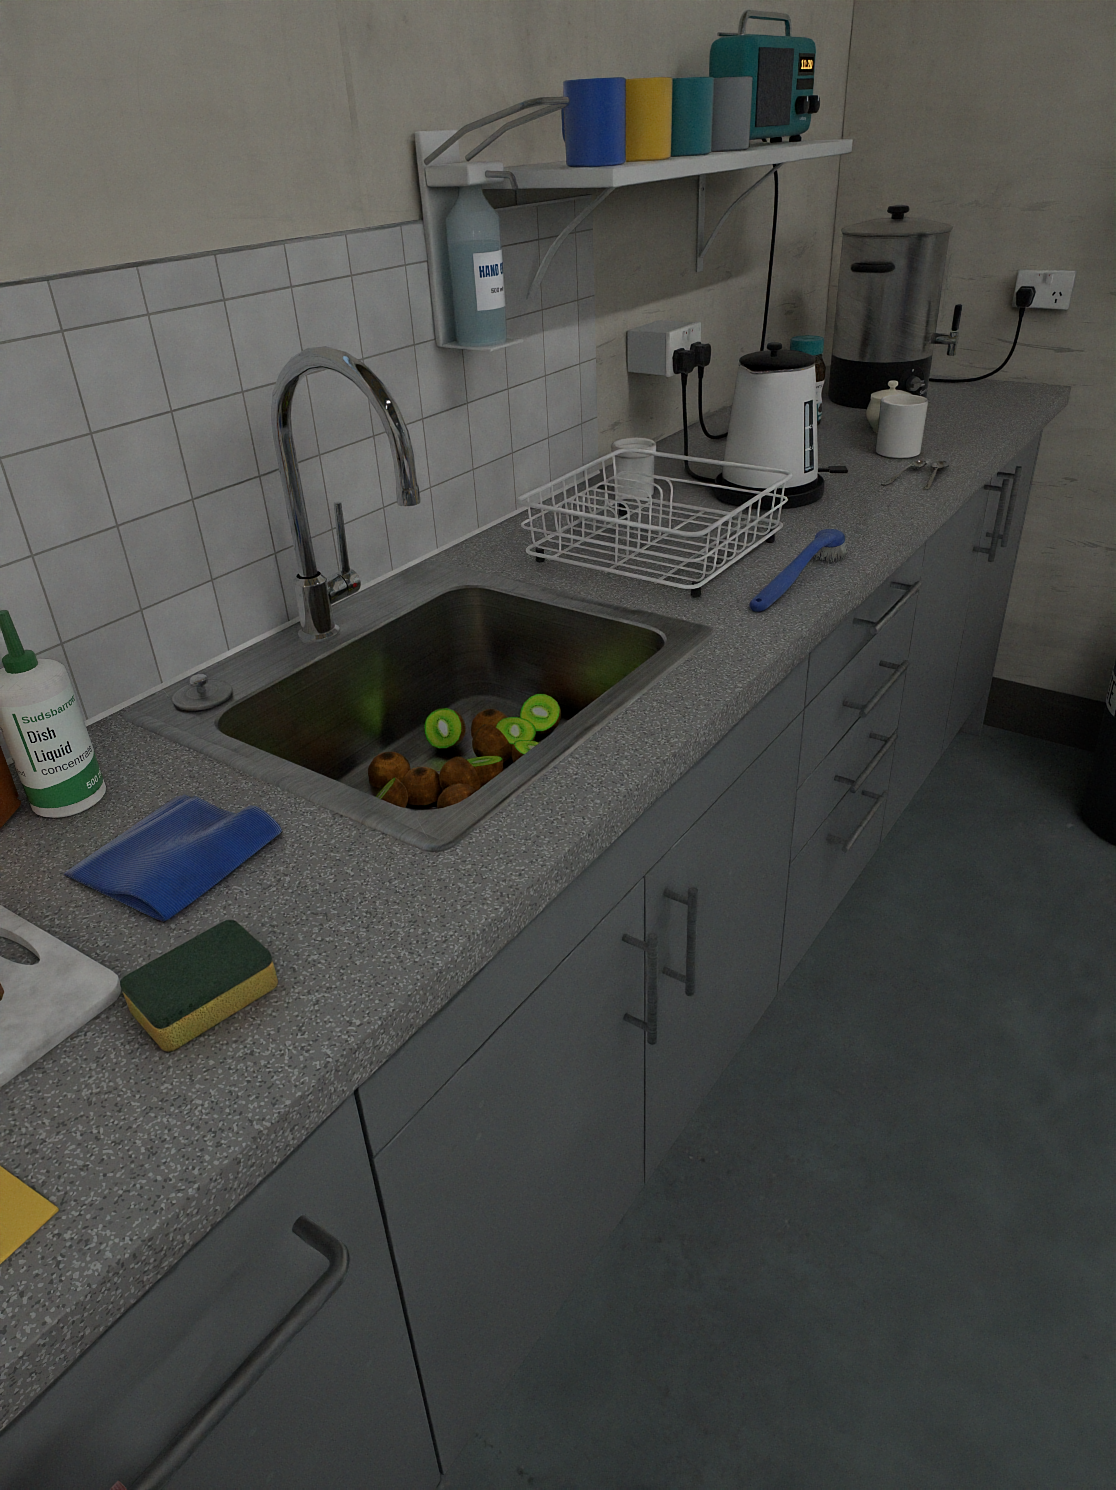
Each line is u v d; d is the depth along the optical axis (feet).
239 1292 2.479
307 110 3.833
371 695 4.399
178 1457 1.959
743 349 7.251
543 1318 4.183
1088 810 7.728
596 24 5.030
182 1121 2.209
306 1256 2.671
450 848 2.996
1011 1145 5.437
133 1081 2.310
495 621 4.710
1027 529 8.105
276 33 3.644
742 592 4.481
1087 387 7.413
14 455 3.264
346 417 4.358
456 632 4.752
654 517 5.365
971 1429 4.289
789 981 6.530
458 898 2.802
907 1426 4.310
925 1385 4.444
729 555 4.859
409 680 4.576
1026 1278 4.824
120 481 3.588
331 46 3.842
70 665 3.623
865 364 6.900
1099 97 6.623
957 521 6.205
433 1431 3.618
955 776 8.411
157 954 2.666
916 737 6.902
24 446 3.282
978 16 6.798
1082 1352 4.529
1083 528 7.861
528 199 4.972
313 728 4.165
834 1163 5.395
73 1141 2.178
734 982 5.061
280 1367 2.713
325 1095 2.329
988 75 6.912
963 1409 4.355
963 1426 4.300
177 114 3.429
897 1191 5.239
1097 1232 5.001
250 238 3.783
